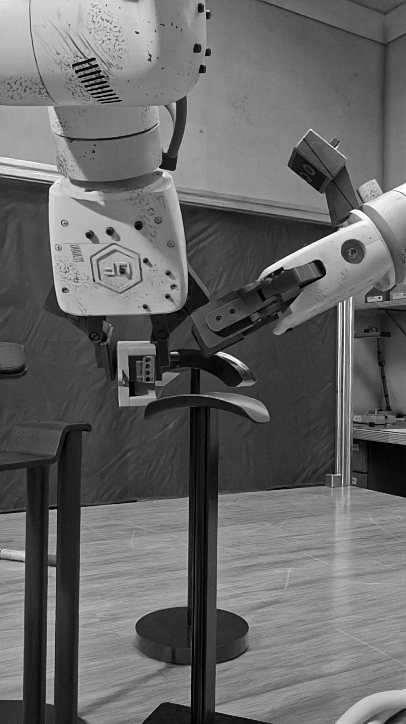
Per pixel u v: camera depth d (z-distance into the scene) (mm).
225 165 2387
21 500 1284
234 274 1498
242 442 1503
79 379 1334
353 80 2696
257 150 2457
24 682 363
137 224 490
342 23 2653
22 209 1292
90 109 439
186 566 928
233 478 1498
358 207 586
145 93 362
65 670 348
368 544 1061
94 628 701
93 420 1339
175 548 1021
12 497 1274
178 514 1263
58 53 349
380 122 2771
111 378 585
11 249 1281
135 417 1399
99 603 776
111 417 1362
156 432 1411
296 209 1535
